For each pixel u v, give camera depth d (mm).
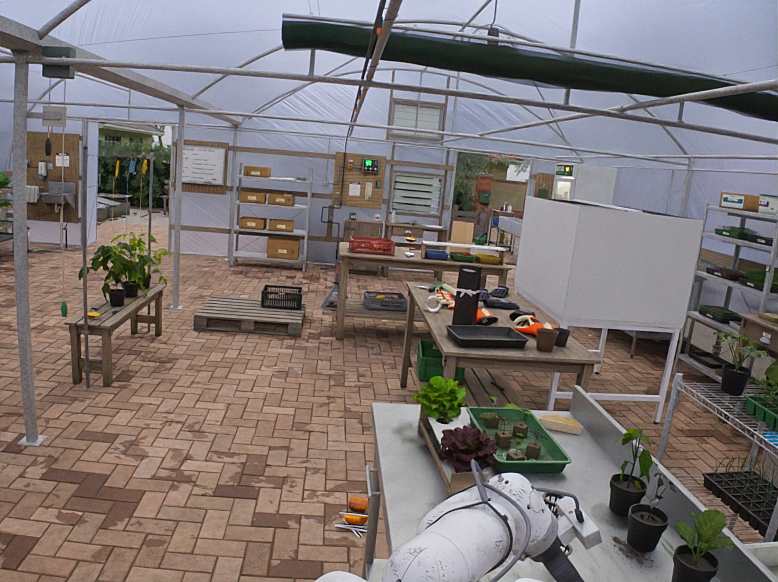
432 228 8465
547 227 4159
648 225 3674
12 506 2362
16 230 2683
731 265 5160
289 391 4052
